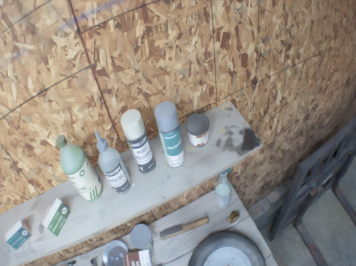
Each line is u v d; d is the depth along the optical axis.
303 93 1.159
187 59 0.742
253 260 0.904
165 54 0.699
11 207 0.754
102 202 0.729
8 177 0.676
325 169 1.401
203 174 0.739
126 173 0.712
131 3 0.562
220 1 0.661
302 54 0.968
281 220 1.523
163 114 0.637
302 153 1.638
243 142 0.790
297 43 0.911
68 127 0.693
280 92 1.058
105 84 0.670
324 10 0.857
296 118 1.276
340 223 1.726
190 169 0.759
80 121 0.702
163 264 1.046
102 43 0.593
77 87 0.633
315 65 1.065
